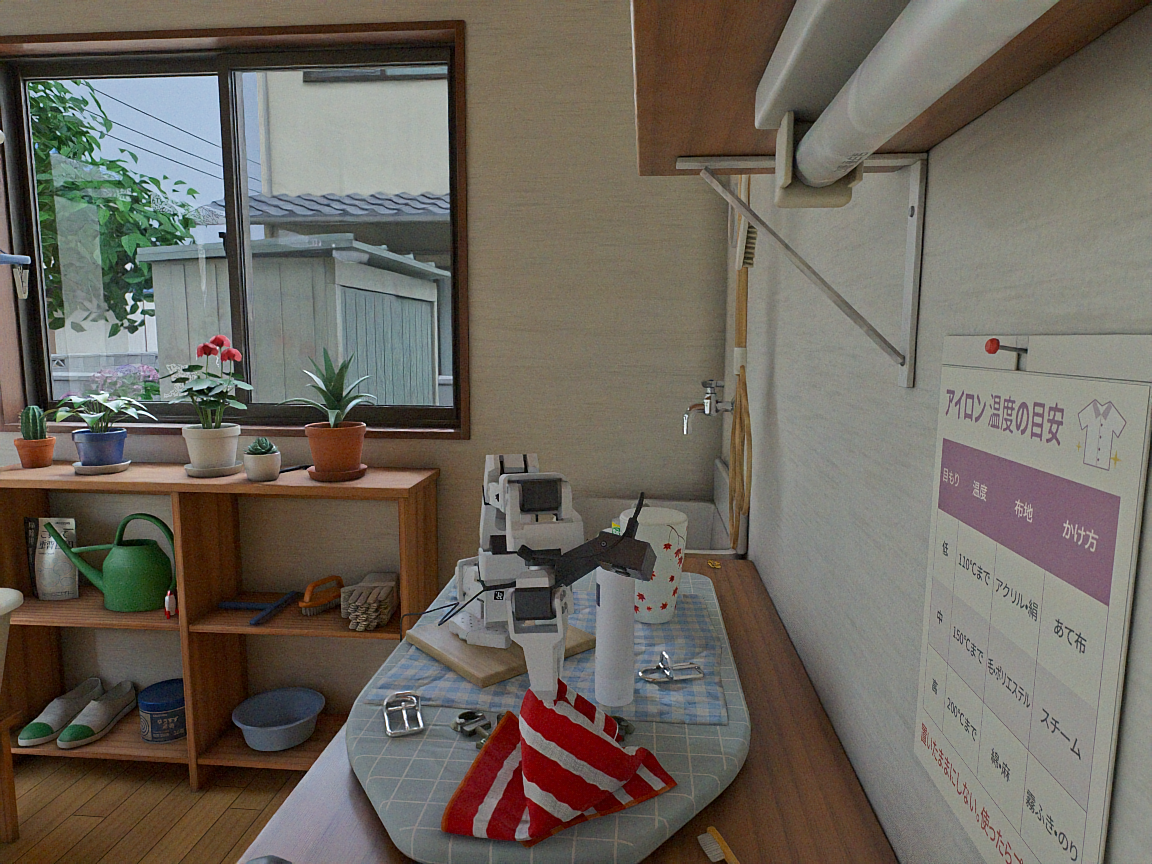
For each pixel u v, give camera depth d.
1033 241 0.388
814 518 0.871
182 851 1.664
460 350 1.931
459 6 1.830
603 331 1.899
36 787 1.897
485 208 1.887
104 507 2.088
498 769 0.602
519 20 1.822
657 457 1.928
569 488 0.606
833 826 0.608
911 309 0.549
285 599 1.980
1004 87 0.397
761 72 0.376
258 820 1.772
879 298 0.642
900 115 0.255
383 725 0.701
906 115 0.255
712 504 1.834
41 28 1.931
